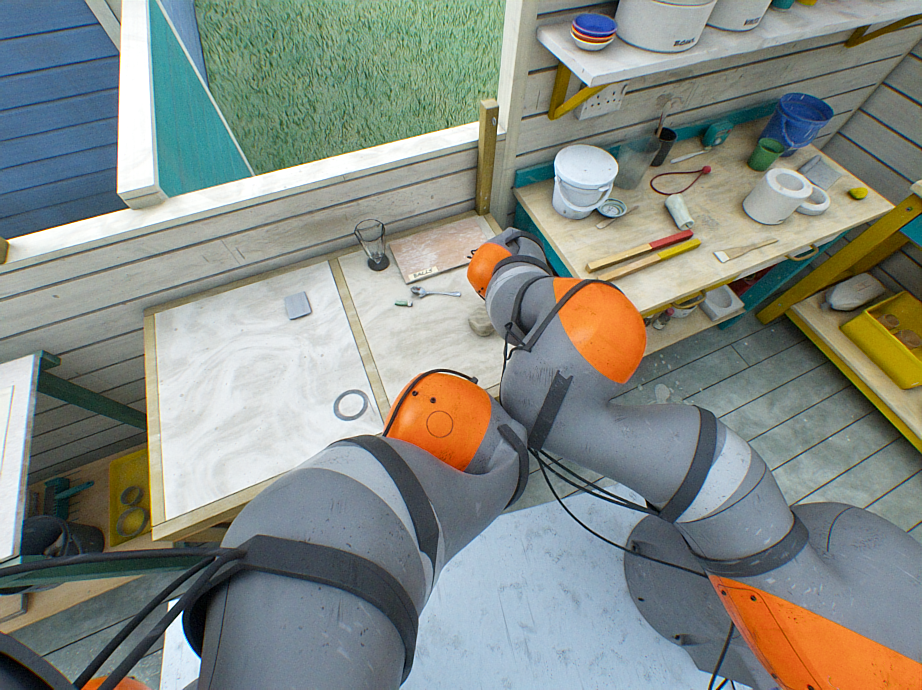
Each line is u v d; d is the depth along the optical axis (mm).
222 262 1050
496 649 683
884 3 1004
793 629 368
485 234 1226
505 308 603
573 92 1066
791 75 1393
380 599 186
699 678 668
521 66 939
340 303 1084
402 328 1048
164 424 903
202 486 838
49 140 1801
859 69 1538
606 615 711
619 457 438
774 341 1982
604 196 1154
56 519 1153
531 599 722
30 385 891
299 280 1120
